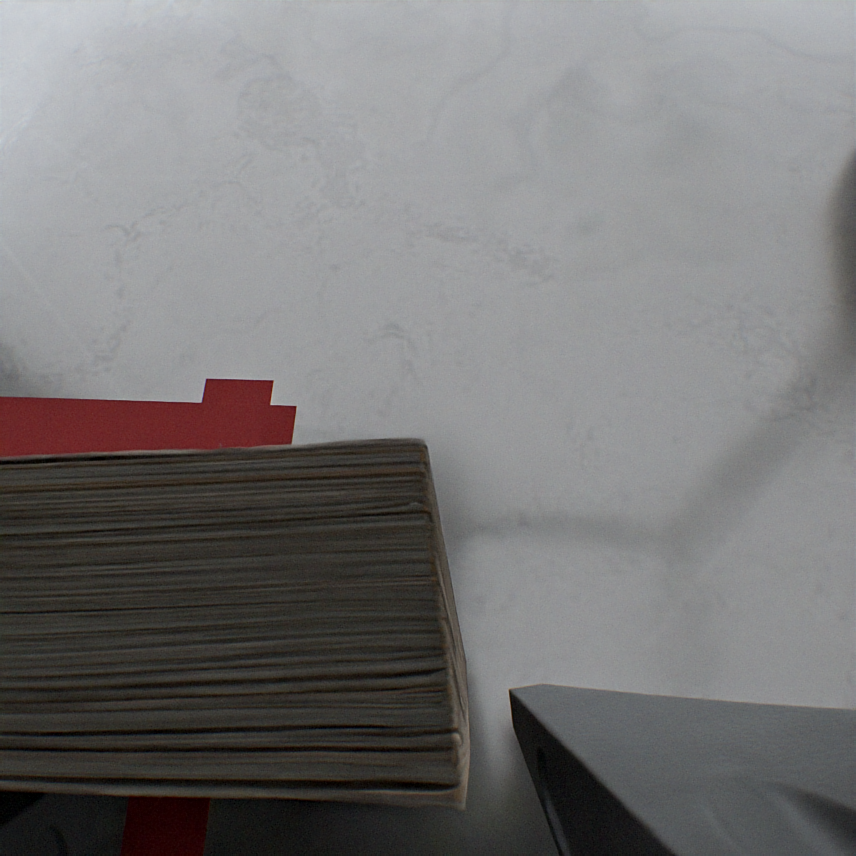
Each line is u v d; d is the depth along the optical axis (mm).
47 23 232
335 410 172
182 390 178
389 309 180
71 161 209
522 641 149
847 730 55
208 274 189
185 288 189
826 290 169
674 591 149
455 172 192
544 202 186
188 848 142
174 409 176
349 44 213
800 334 166
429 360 174
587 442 162
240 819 143
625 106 194
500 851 136
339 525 50
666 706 71
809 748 53
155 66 218
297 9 220
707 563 150
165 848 142
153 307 188
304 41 215
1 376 185
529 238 183
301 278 186
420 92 203
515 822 137
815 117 186
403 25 213
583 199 185
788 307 168
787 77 192
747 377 163
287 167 199
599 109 194
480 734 144
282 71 212
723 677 142
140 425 175
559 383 168
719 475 156
